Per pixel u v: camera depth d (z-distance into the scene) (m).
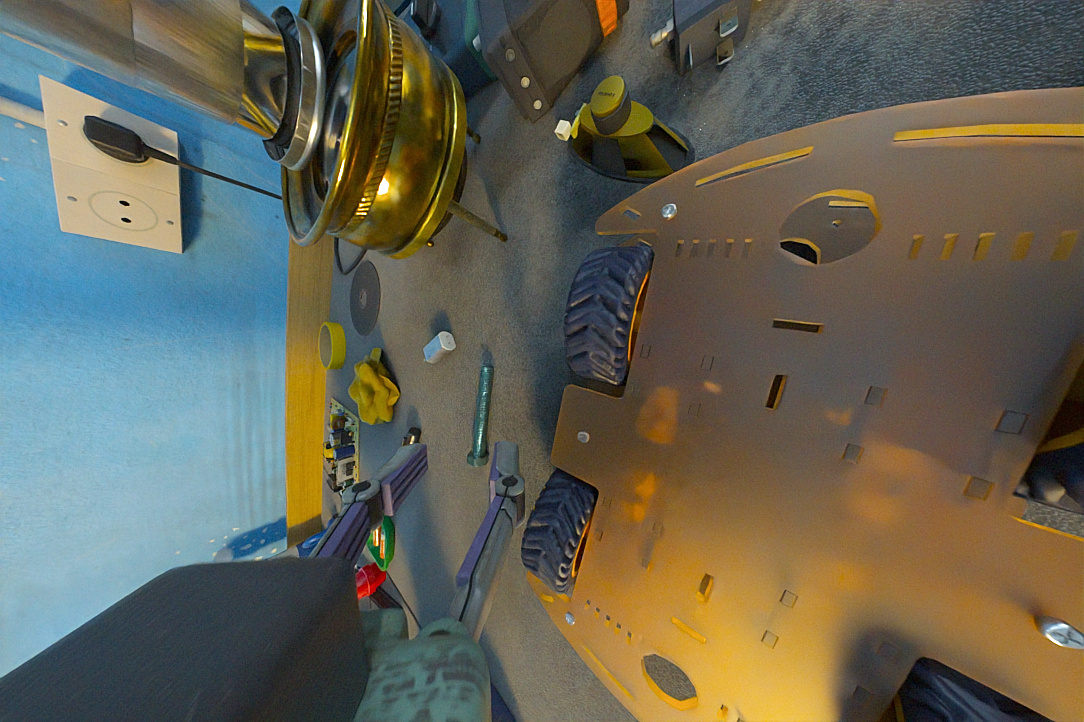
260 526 0.472
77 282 0.257
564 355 0.165
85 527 0.307
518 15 0.117
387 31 0.097
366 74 0.084
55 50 0.079
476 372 0.215
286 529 0.501
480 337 0.210
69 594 0.310
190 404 0.353
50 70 0.215
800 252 0.098
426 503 0.272
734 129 0.108
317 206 0.147
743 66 0.105
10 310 0.233
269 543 0.494
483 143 0.201
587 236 0.152
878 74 0.083
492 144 0.195
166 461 0.349
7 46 0.199
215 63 0.096
